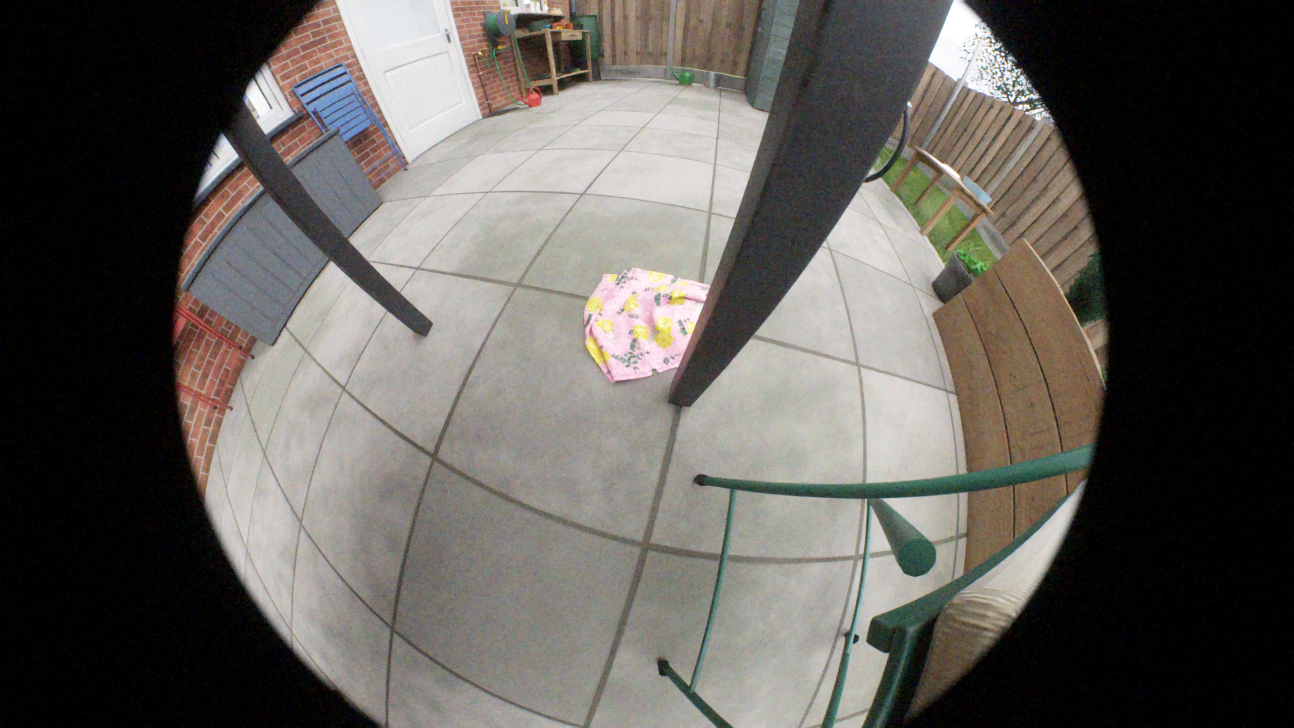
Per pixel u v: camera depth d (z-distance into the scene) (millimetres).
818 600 295
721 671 233
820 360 566
